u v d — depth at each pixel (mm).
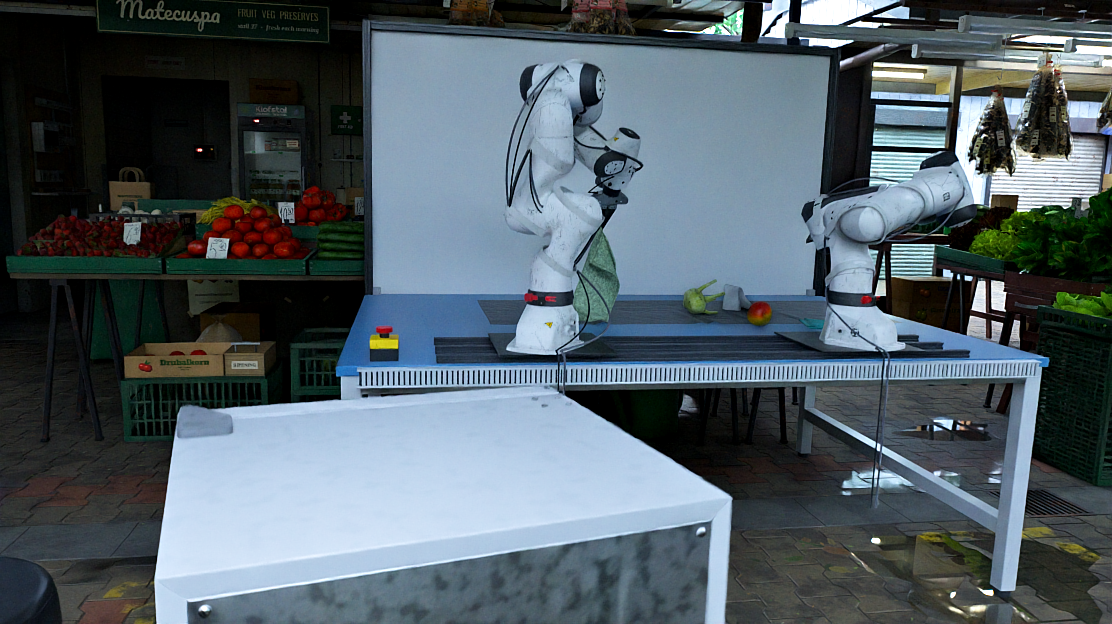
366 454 842
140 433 3652
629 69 3213
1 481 3039
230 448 850
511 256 3252
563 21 5787
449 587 657
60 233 3501
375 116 3081
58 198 7278
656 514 722
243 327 4307
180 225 3781
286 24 5045
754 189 3378
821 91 3360
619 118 3237
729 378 2054
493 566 669
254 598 598
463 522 678
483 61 3115
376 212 3137
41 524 2675
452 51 3090
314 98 8068
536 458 843
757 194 3384
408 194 3146
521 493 745
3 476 3090
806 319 2754
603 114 3224
